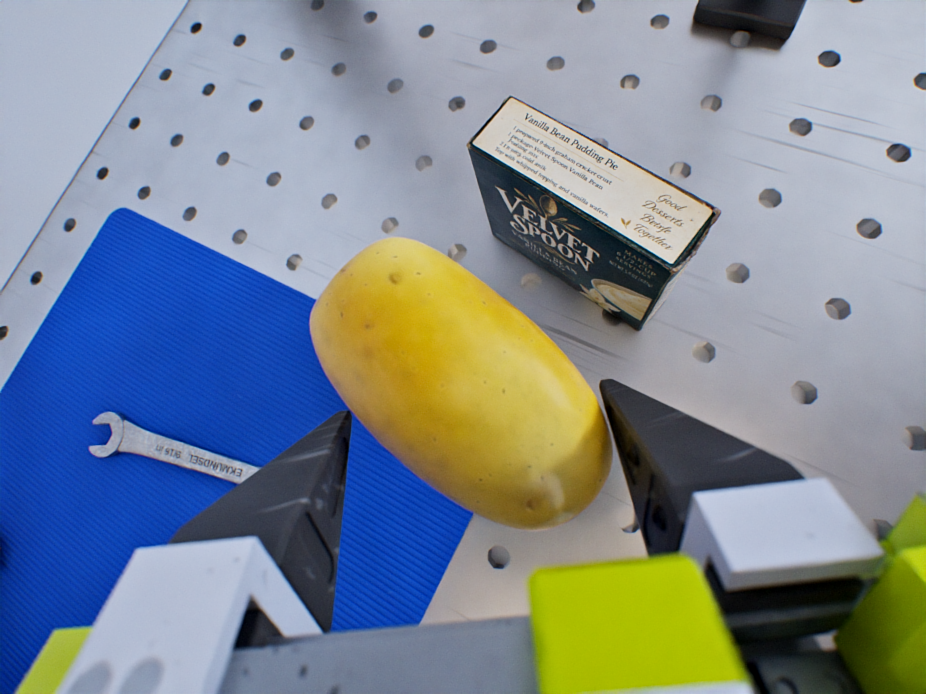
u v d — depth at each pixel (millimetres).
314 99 358
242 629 81
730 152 281
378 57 355
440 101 334
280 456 126
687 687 51
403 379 121
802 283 256
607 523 249
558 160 205
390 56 353
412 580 260
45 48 343
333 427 138
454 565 260
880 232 255
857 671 75
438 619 255
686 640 54
